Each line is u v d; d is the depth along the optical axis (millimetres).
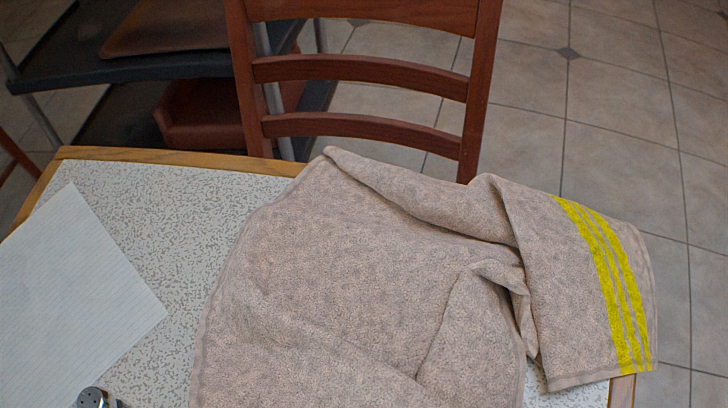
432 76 709
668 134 1625
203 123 1262
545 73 1708
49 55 1051
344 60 713
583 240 513
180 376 487
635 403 1278
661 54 1809
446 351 435
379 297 473
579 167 1543
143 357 493
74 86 1009
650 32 1869
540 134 1588
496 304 468
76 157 593
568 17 1866
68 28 1097
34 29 1935
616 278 511
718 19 1983
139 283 521
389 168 540
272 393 434
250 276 446
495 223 522
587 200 1496
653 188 1528
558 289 486
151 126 1391
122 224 550
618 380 493
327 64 722
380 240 486
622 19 1892
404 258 476
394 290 472
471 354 441
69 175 581
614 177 1535
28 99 1065
